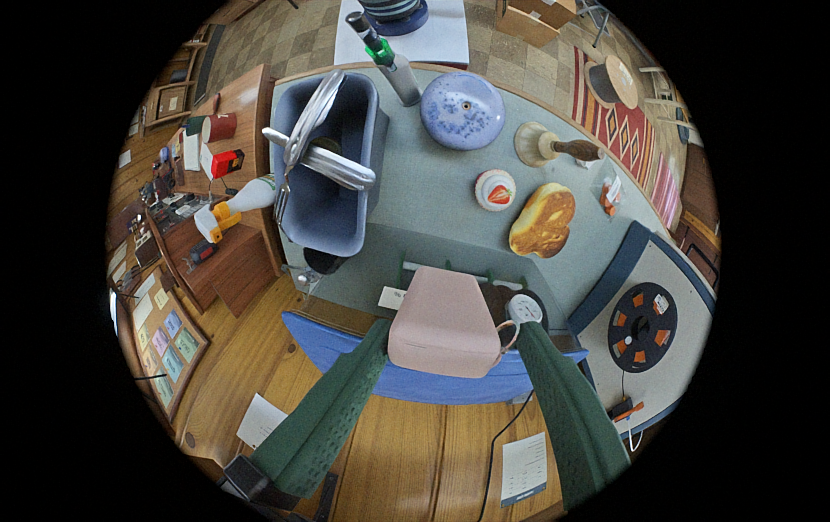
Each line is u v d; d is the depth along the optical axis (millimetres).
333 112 203
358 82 113
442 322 73
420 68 182
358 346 70
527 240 266
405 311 79
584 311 361
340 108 193
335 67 181
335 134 234
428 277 122
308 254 295
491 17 323
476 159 256
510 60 506
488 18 335
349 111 211
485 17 335
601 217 251
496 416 276
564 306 408
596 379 206
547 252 280
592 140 177
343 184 153
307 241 219
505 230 314
